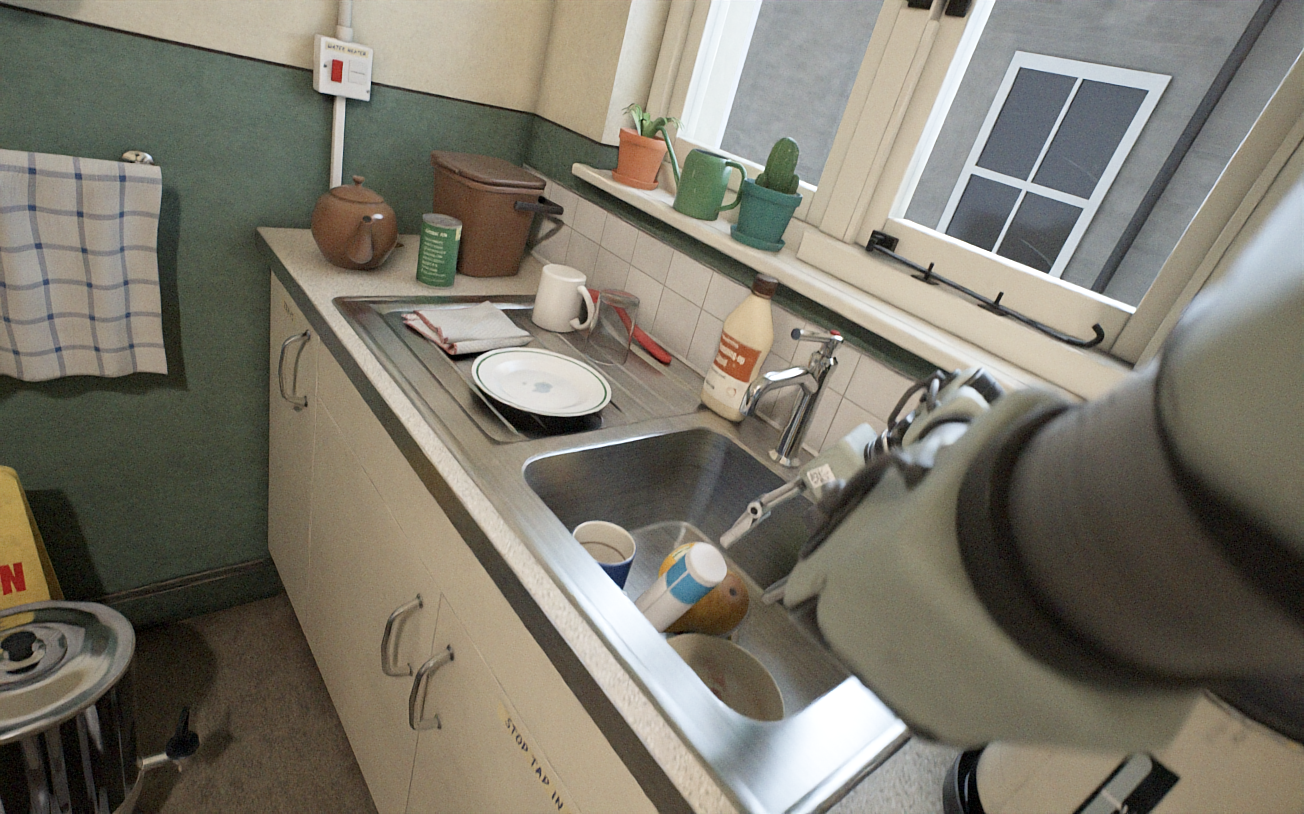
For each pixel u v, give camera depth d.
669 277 1.185
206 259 1.210
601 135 1.294
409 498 0.874
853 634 0.225
